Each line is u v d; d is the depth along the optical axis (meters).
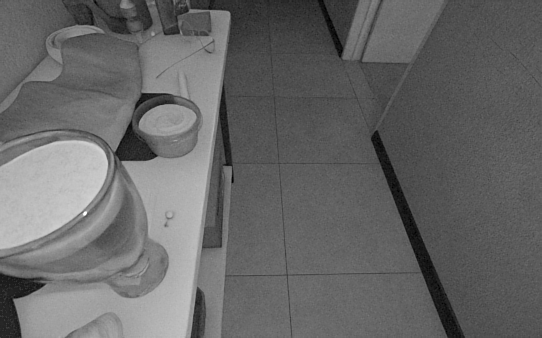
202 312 0.691
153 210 0.331
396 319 0.970
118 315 0.259
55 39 0.510
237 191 1.290
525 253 0.688
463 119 0.882
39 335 0.247
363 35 1.949
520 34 0.705
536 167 0.662
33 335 0.247
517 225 0.707
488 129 0.791
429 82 1.052
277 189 1.307
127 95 0.446
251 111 1.666
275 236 1.153
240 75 1.911
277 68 1.989
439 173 0.993
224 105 0.913
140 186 0.353
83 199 0.151
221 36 0.623
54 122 0.360
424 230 1.080
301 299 0.999
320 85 1.873
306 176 1.364
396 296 1.019
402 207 1.218
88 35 0.524
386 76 1.982
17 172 0.159
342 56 2.093
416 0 1.729
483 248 0.808
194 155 0.390
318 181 1.347
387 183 1.357
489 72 0.790
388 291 1.029
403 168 1.233
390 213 1.247
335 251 1.121
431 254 1.038
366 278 1.056
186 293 0.273
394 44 1.968
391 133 1.341
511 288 0.725
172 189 0.352
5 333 0.240
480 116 0.818
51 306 0.262
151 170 0.370
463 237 0.882
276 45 2.210
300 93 1.805
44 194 0.151
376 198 1.297
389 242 1.156
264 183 1.326
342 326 0.948
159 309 0.263
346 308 0.985
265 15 2.575
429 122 1.051
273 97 1.765
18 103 0.427
